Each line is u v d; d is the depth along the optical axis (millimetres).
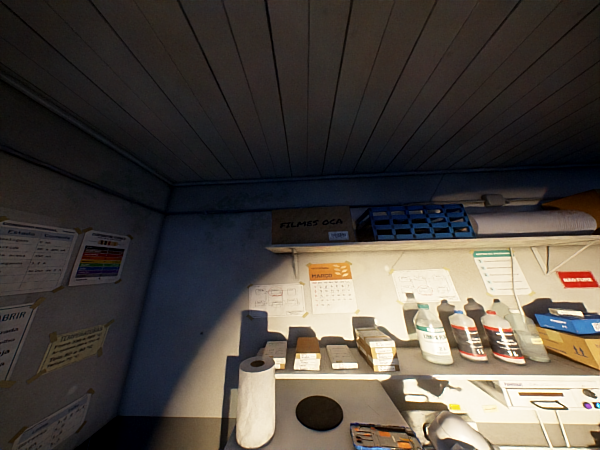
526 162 1161
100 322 825
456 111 766
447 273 1011
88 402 761
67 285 719
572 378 639
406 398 832
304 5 448
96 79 607
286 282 1046
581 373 654
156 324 1006
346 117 783
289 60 565
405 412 766
